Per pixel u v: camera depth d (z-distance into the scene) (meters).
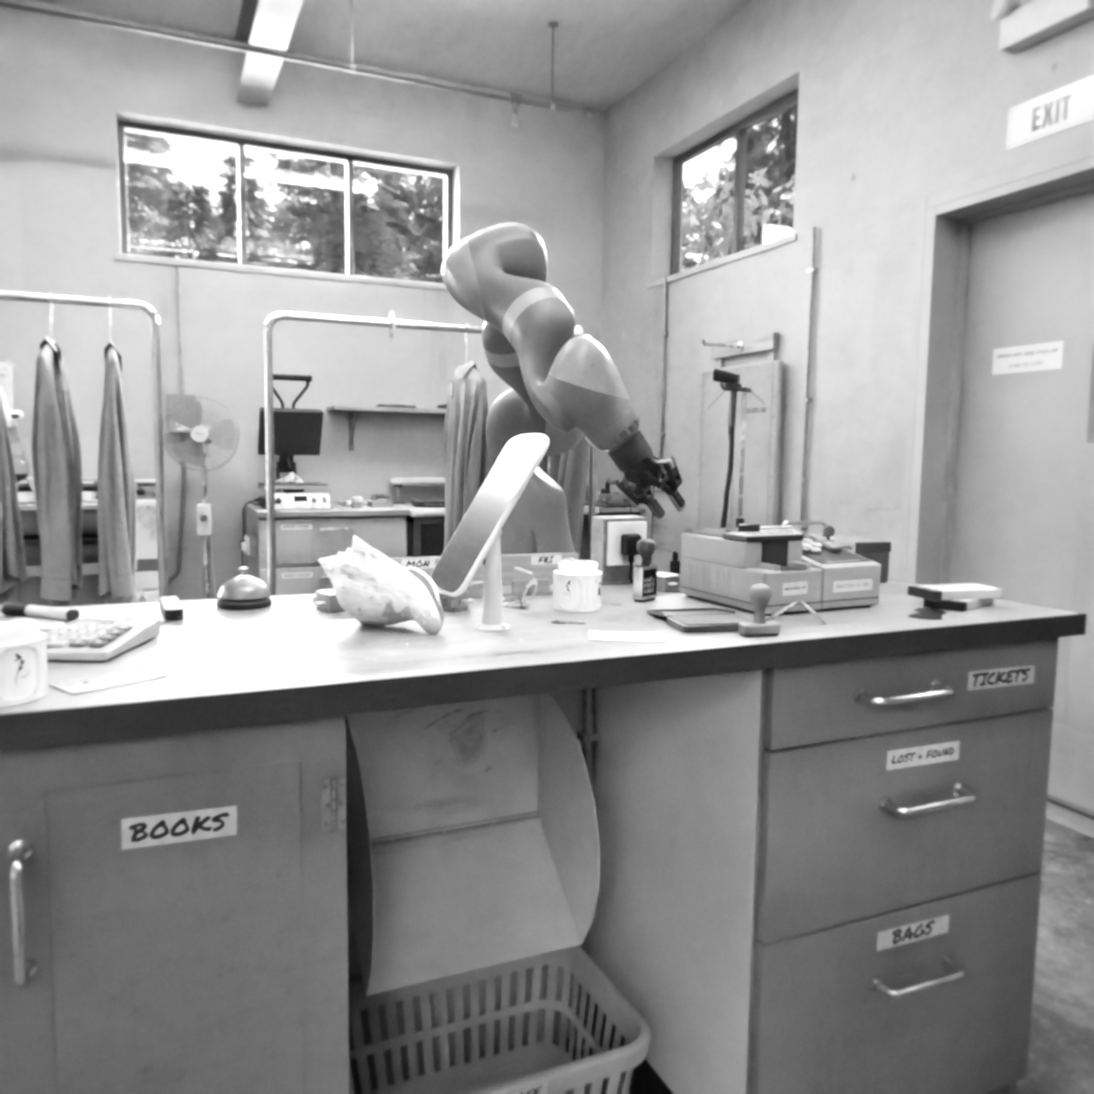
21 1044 0.851
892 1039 1.348
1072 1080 1.631
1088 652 2.819
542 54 4.612
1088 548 2.809
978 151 2.967
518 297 1.658
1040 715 1.416
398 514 4.429
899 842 1.313
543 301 1.640
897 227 3.296
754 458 4.030
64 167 4.240
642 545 1.450
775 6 3.894
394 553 4.464
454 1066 1.570
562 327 1.653
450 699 0.970
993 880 1.408
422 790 1.577
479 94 4.163
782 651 1.153
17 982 0.808
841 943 1.285
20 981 0.808
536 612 1.347
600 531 1.648
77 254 4.297
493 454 2.075
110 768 0.860
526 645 1.112
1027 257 2.976
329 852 0.958
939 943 1.370
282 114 4.616
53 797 0.840
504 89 5.059
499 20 4.257
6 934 0.837
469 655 1.052
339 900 0.968
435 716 1.574
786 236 3.853
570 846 1.543
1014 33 2.756
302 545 4.273
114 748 0.860
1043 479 2.945
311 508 4.280
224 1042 0.929
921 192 3.189
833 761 1.244
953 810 1.355
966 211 3.067
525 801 1.664
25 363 4.252
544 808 1.644
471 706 1.600
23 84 4.141
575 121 5.289
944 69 3.083
